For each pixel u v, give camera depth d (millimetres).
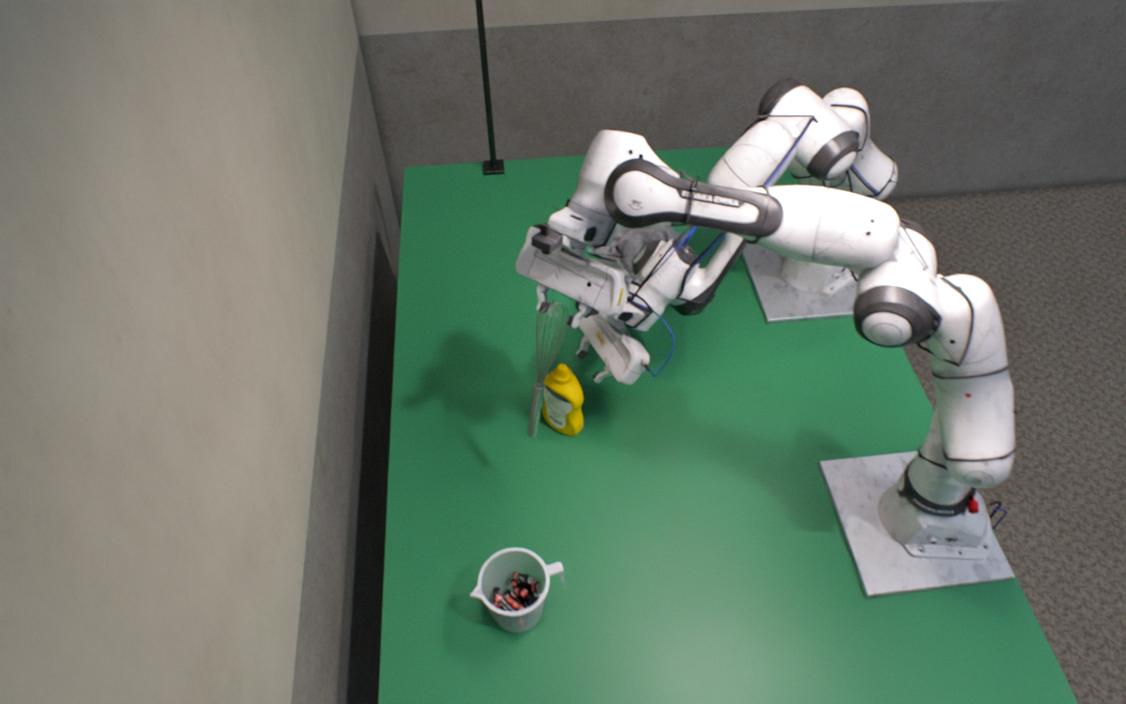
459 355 1847
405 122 2872
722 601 1461
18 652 588
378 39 2619
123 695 732
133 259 843
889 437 1705
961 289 1109
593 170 1206
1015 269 3210
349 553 1736
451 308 1947
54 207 698
